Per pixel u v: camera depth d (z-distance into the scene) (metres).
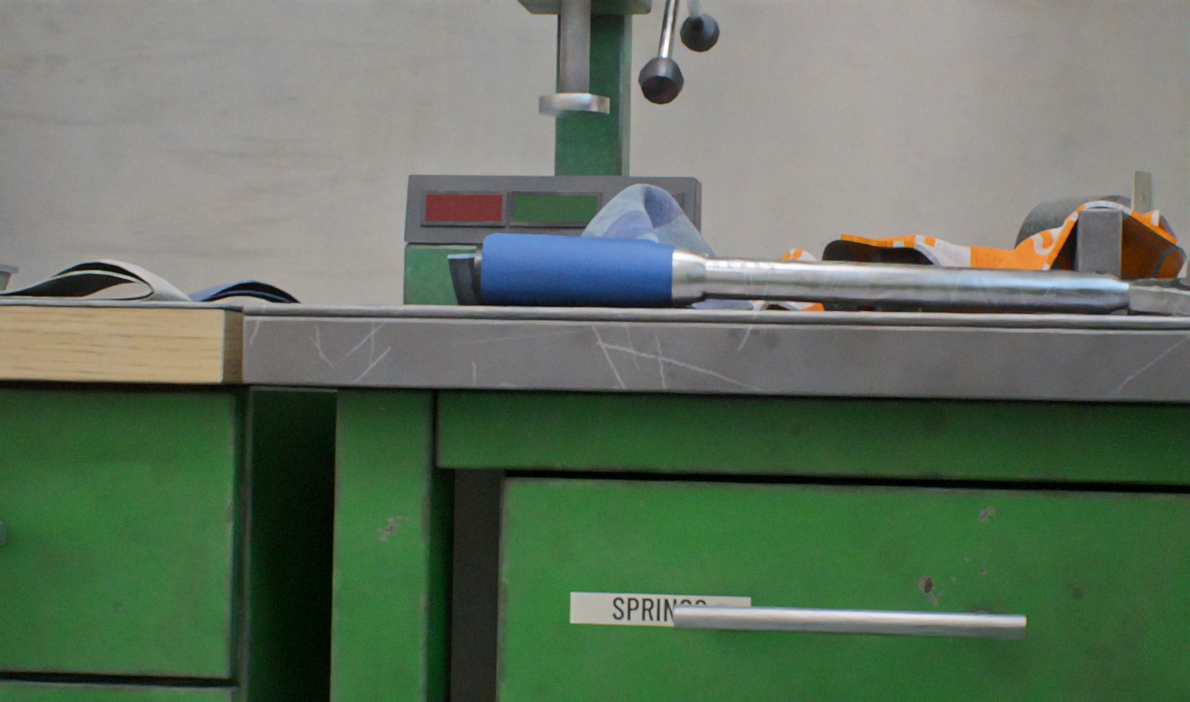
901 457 1.289
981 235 1.856
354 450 1.320
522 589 1.308
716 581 1.295
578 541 1.304
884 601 1.284
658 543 1.299
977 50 1.858
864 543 1.286
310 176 1.921
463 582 1.900
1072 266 1.461
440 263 1.510
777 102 1.876
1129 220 1.450
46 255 1.946
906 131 1.864
